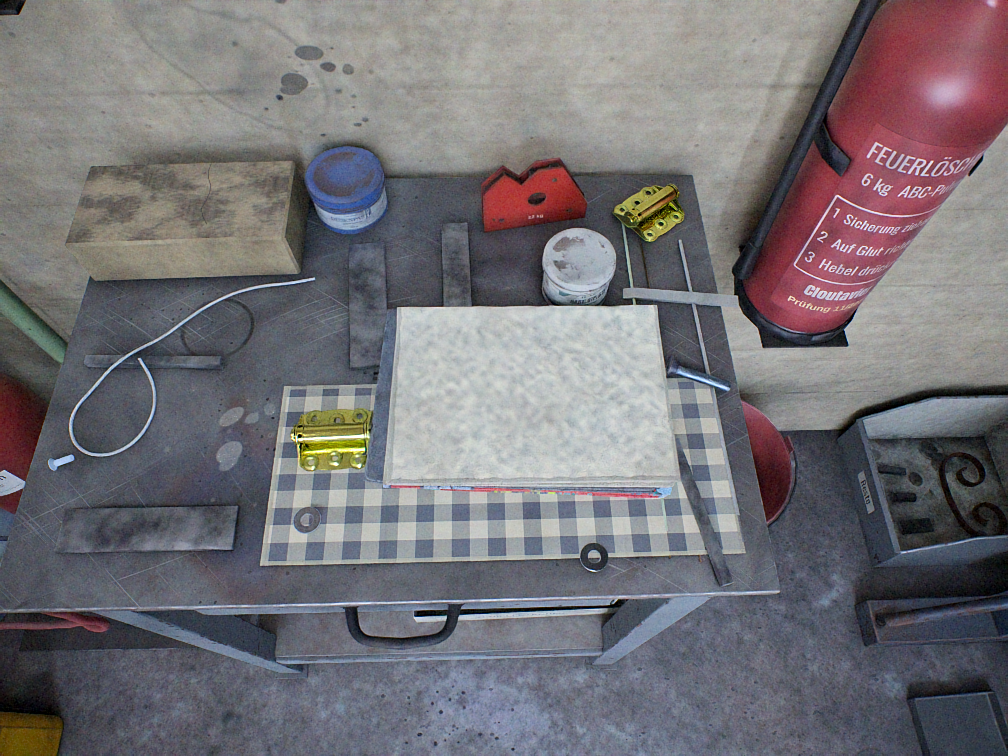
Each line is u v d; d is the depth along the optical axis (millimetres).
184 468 650
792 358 1298
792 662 1367
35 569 604
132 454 656
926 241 996
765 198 907
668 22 678
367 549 614
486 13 665
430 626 1199
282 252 723
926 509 1516
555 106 766
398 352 685
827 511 1516
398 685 1339
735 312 1151
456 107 764
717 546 608
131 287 748
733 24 682
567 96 755
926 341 1255
